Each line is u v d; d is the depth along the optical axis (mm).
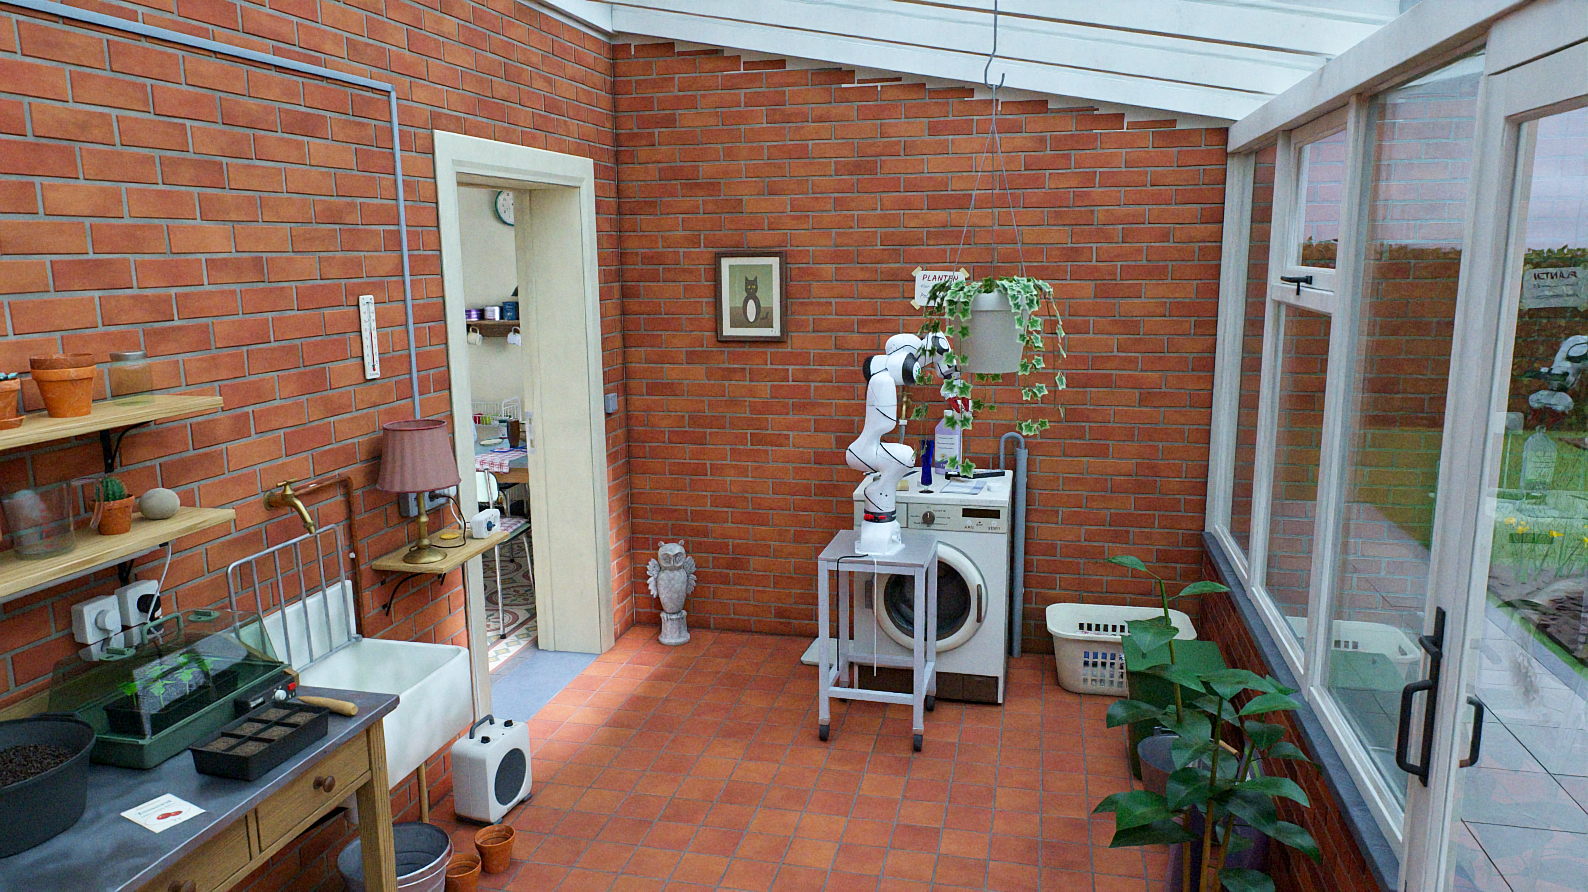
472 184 4028
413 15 3242
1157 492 4493
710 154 4672
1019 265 4456
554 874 3107
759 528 4937
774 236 4672
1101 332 4425
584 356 4552
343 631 2970
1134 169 4285
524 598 5575
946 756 3798
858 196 4555
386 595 3202
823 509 4847
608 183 4714
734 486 4928
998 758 3782
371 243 3077
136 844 1739
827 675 3877
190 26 2410
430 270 3375
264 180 2651
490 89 3699
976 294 2227
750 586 5003
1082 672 4284
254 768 1938
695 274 4786
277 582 2692
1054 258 4416
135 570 2313
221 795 1893
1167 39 4174
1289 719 2886
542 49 4064
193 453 2461
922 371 4629
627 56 4678
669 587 4848
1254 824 2239
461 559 3169
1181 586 4537
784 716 4137
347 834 3059
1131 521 4537
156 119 2330
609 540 4811
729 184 4676
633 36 4662
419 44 3277
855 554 3821
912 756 3804
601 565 4748
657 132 4712
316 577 2888
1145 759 3342
